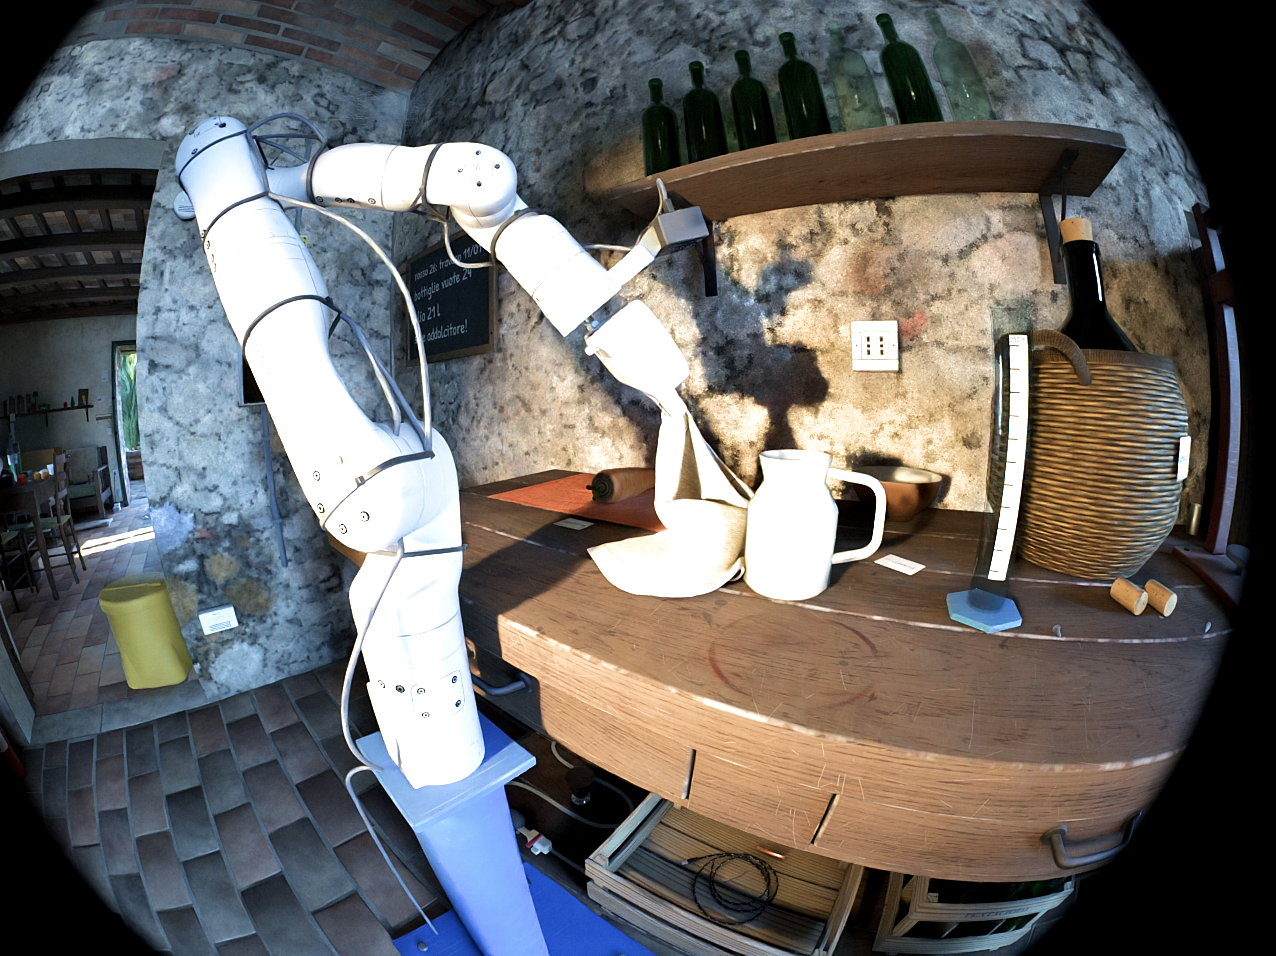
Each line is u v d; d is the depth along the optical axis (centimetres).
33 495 114.8
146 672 95.7
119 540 238.5
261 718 103.4
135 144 69.8
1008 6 25.9
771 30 60.6
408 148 32.9
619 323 33.2
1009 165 35.0
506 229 39.8
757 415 79.0
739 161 53.8
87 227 148.5
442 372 142.2
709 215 74.5
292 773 84.1
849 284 64.4
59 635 96.6
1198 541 18.2
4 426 195.6
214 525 111.4
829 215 64.5
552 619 34.9
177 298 95.5
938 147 37.8
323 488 25.6
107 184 122.6
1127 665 12.3
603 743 35.6
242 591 117.8
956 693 18.6
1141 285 28.6
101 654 101.1
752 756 21.5
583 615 35.6
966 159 38.1
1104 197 29.8
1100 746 8.6
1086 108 25.2
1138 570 21.8
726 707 22.6
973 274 50.4
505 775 32.4
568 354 106.7
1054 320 42.2
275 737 96.4
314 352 26.2
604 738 35.4
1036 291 43.4
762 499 37.2
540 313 110.7
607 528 60.4
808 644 28.0
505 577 43.8
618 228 93.0
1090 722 10.6
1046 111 32.0
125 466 366.2
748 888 47.0
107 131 56.6
